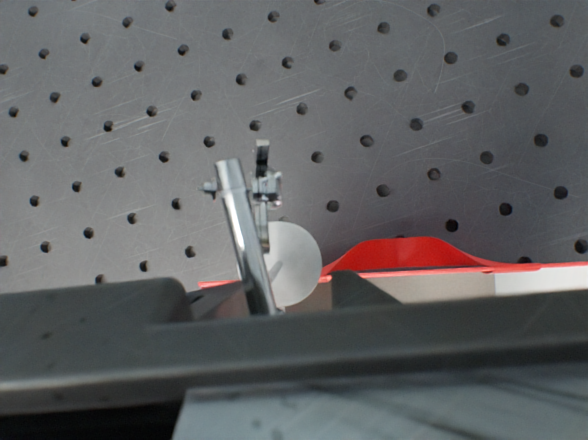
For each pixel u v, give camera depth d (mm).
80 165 539
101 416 55
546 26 479
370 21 505
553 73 474
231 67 523
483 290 464
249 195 92
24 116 554
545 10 480
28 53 560
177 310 58
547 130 470
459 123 483
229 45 526
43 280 534
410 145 488
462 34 490
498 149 476
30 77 557
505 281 422
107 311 57
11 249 543
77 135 543
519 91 489
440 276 471
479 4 490
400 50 498
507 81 480
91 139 540
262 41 520
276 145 509
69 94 549
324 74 507
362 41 504
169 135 527
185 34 534
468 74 486
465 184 477
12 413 51
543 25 479
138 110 535
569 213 461
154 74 535
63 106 548
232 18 528
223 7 530
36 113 553
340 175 496
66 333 54
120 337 52
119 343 51
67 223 536
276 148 508
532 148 471
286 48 516
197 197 516
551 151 468
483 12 489
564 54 474
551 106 472
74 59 551
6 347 54
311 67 510
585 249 462
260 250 83
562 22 481
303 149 504
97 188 534
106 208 530
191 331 51
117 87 541
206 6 533
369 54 502
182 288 61
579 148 465
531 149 471
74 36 554
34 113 553
